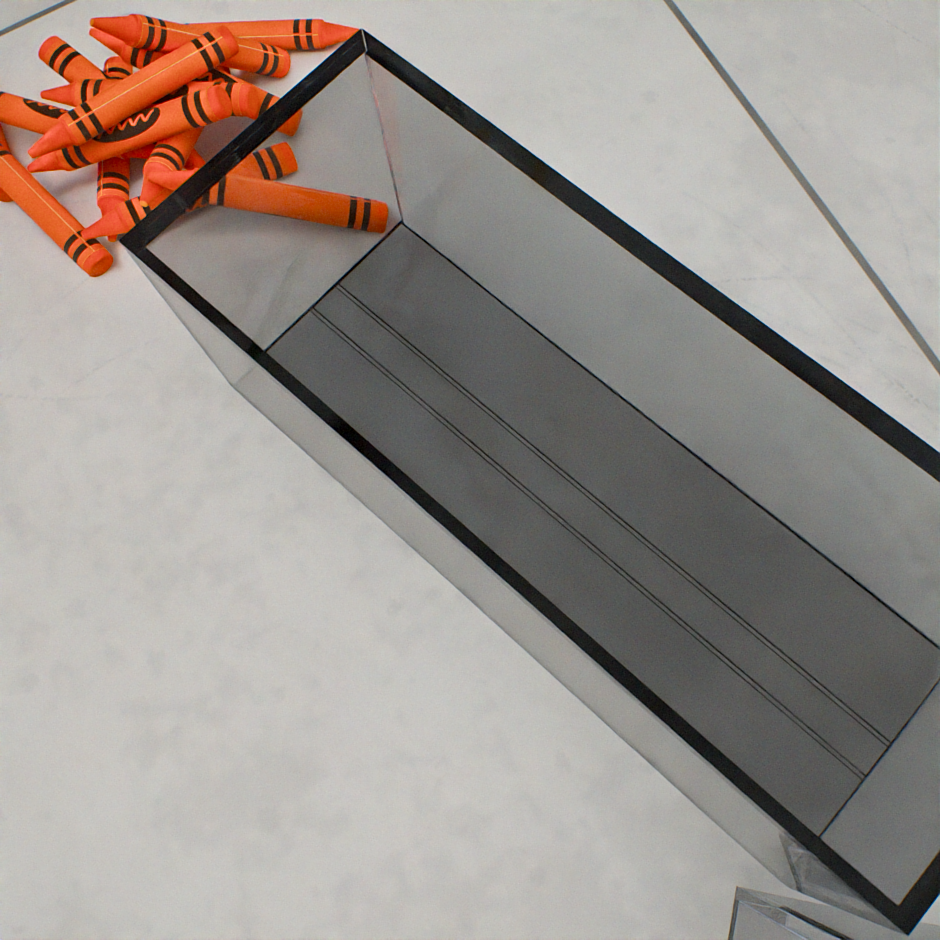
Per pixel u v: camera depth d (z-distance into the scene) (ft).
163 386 1.377
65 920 1.159
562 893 1.149
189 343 1.397
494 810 1.181
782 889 1.139
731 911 1.134
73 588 1.290
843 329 1.362
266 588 1.279
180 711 1.234
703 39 1.528
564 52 1.531
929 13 1.532
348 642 1.252
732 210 1.429
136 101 1.335
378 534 1.296
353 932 1.144
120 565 1.297
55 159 1.389
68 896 1.168
